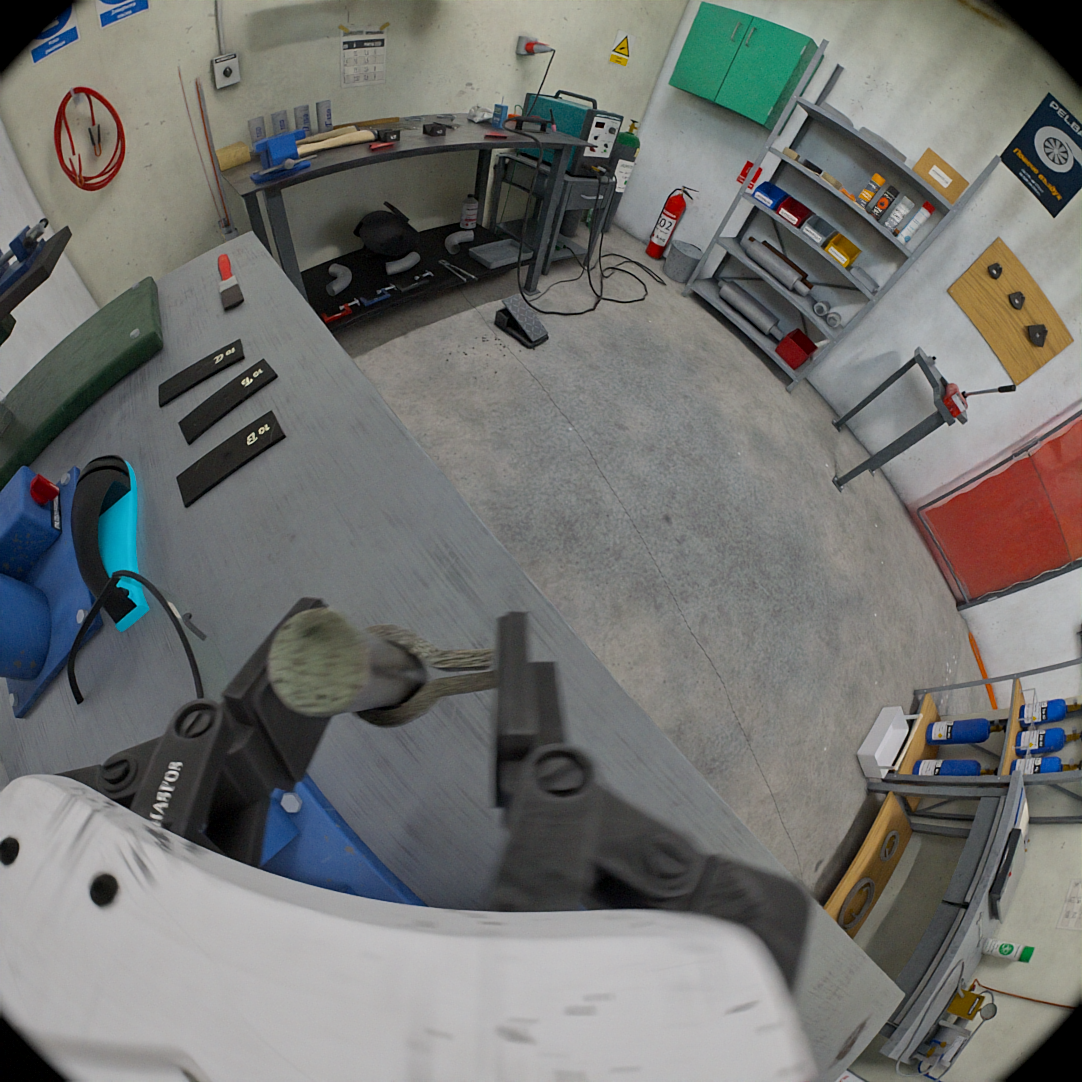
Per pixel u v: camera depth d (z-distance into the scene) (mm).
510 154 1423
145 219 612
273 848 143
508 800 54
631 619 1256
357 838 198
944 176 510
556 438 1461
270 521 271
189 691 208
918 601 1653
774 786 1117
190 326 326
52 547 189
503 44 784
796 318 1921
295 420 307
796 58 550
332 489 291
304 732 71
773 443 1753
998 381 985
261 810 53
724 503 1521
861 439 2024
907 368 1389
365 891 173
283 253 805
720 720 1181
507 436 1422
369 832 206
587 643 1199
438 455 1338
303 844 177
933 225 824
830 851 1029
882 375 1652
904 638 1518
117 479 217
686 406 1692
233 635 233
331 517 283
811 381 2115
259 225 944
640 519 1403
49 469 218
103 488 197
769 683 1266
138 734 180
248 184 548
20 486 144
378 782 222
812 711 1256
